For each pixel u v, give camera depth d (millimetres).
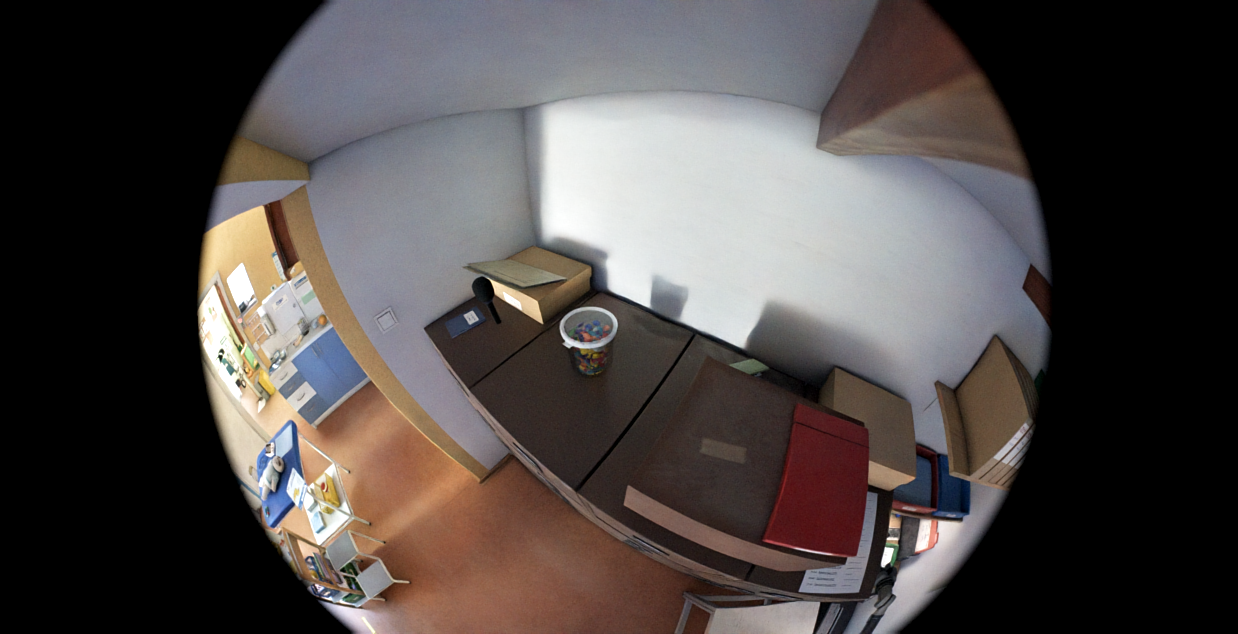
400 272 681
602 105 654
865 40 55
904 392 476
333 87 73
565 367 730
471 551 946
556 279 852
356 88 113
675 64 301
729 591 819
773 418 369
